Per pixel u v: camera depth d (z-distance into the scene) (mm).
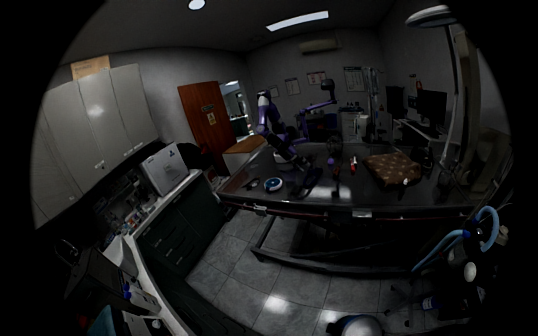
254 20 1185
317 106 749
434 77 477
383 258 791
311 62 2321
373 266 681
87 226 431
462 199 186
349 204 451
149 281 354
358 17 928
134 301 166
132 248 549
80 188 329
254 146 1903
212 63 1902
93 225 504
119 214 851
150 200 1011
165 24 546
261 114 606
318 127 2880
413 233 390
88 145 383
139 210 898
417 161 502
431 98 535
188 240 1250
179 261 1088
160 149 1099
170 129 1510
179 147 1399
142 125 897
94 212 543
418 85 829
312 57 2229
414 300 324
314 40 1820
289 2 792
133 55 615
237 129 6232
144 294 236
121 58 492
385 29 856
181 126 1672
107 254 354
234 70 2488
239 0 640
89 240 411
